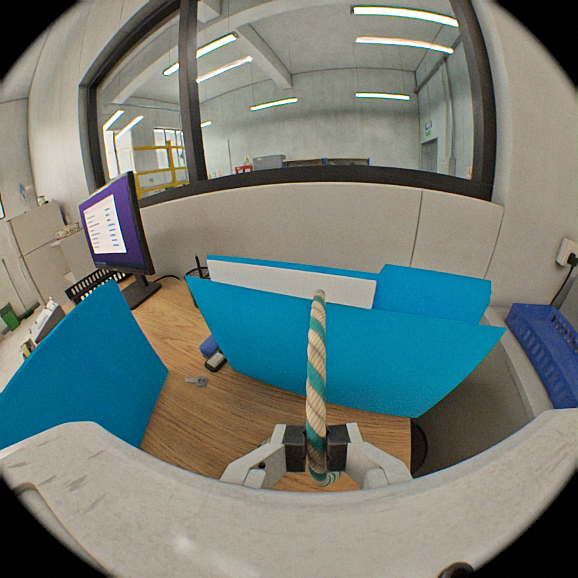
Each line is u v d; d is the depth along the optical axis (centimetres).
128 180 34.2
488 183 31.4
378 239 46.0
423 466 41.4
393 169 41.3
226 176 56.9
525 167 19.8
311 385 7.5
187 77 39.6
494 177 29.7
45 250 91.5
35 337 32.6
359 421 23.5
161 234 70.7
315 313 10.4
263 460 5.0
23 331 123.0
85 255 81.9
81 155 64.1
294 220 50.9
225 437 22.5
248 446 21.4
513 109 14.0
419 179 39.9
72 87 37.1
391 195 39.4
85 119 55.2
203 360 36.1
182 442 20.9
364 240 47.4
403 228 42.2
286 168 50.4
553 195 17.3
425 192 35.9
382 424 22.2
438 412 49.2
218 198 54.4
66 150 66.8
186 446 20.4
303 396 28.6
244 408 27.1
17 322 128.6
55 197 107.5
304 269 19.6
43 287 91.7
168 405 26.4
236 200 53.0
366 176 44.8
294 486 16.0
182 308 52.6
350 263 51.9
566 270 21.2
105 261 53.1
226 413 26.2
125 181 34.4
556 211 18.3
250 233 57.3
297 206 48.7
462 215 34.5
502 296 37.8
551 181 16.1
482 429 24.5
